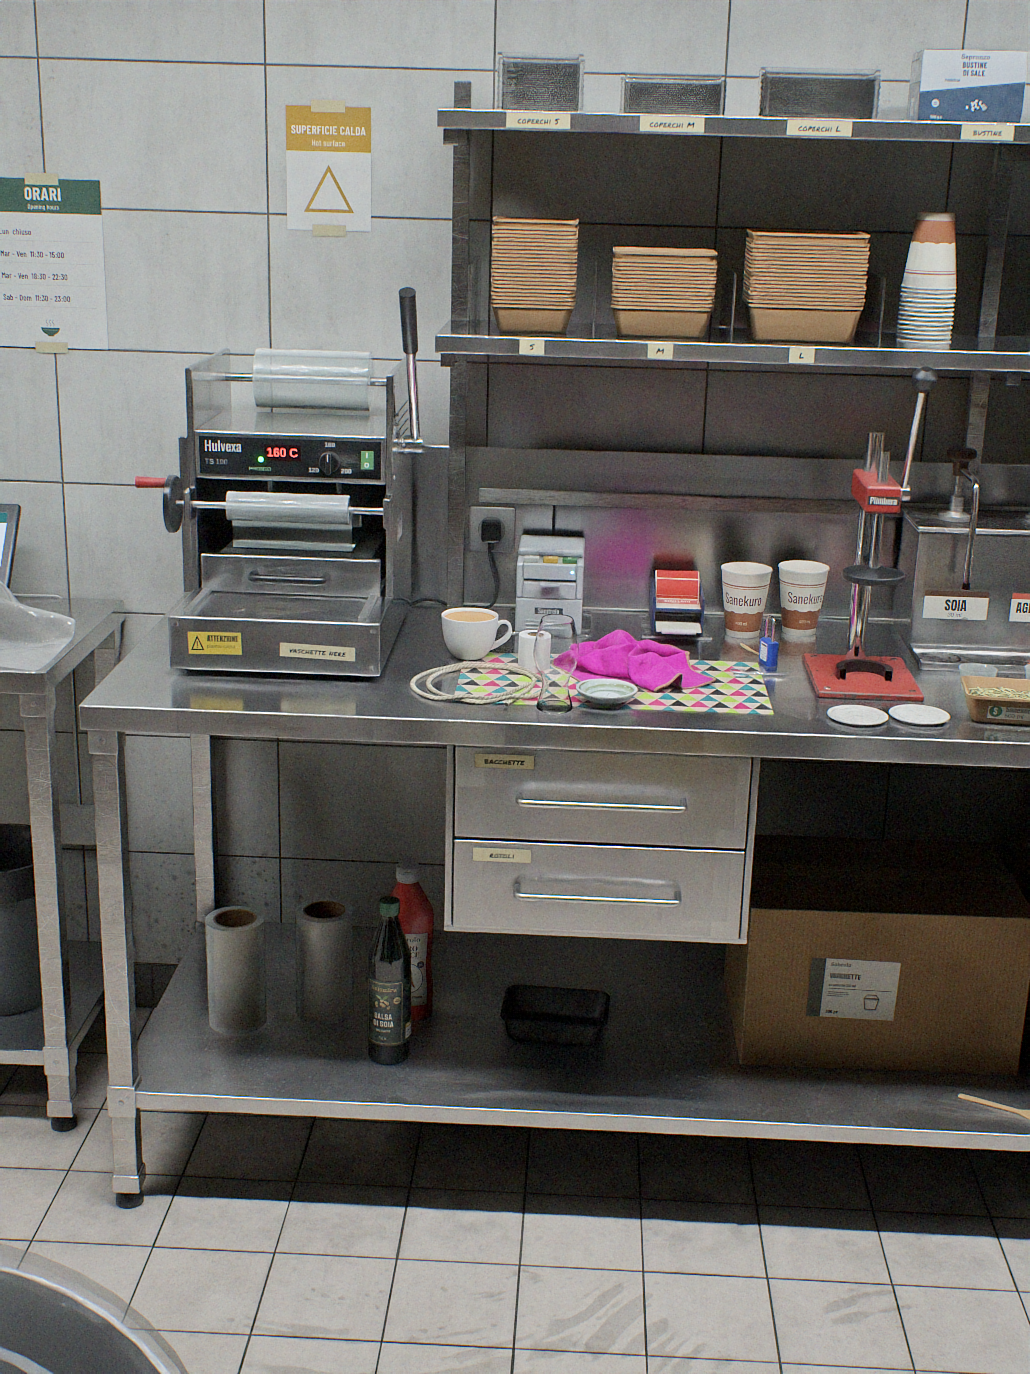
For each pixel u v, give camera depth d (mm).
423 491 3131
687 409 3092
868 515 2772
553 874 2626
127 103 2973
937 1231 2855
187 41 2937
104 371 3119
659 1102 2806
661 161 2962
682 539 3136
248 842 3394
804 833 3334
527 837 2609
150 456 3163
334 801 3359
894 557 3129
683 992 3177
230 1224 2820
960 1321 2636
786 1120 2764
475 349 2769
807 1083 2877
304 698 2625
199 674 2729
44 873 2917
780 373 3065
